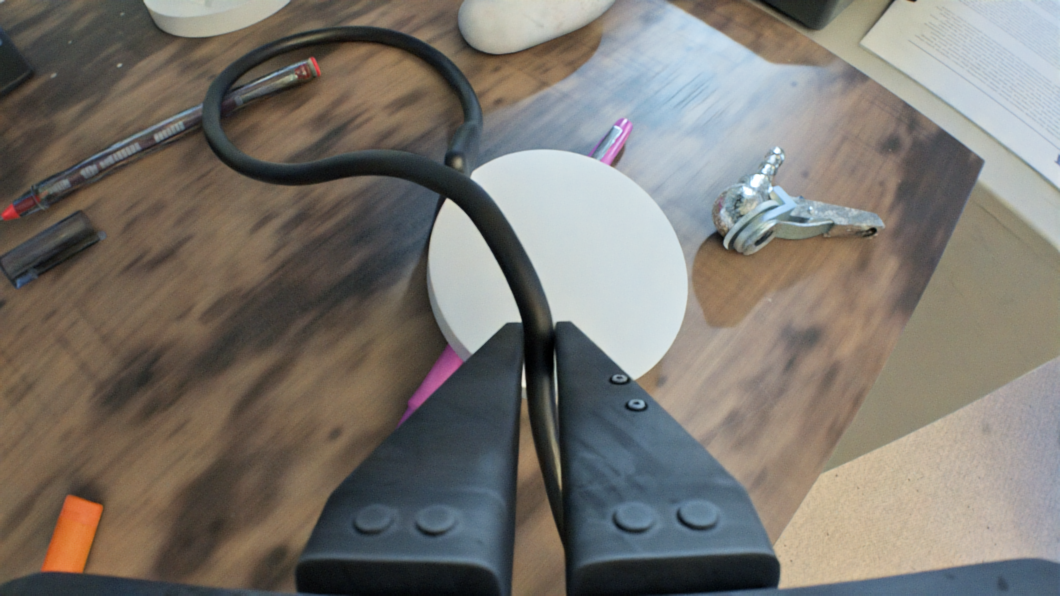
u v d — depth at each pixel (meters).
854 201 0.218
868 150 0.232
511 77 0.236
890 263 0.206
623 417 0.086
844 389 0.181
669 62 0.247
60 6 0.255
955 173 0.231
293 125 0.219
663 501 0.065
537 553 0.155
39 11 0.254
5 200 0.197
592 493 0.068
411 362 0.177
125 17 0.250
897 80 0.288
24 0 0.259
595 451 0.076
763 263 0.201
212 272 0.187
